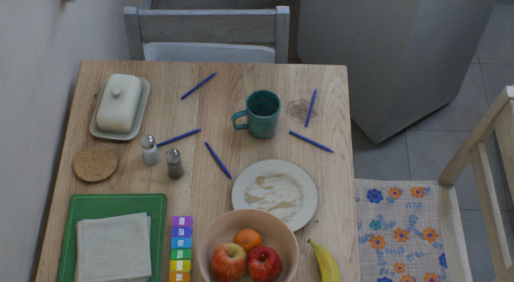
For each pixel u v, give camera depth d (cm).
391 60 216.9
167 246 150.8
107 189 158.4
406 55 209.2
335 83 175.9
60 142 171.2
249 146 165.2
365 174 248.2
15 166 140.1
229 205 156.5
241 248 142.6
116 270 145.5
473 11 213.5
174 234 149.6
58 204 156.2
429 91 240.5
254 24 177.6
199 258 141.7
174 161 153.8
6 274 136.4
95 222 151.3
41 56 154.9
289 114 170.5
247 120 163.6
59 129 170.1
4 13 132.2
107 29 220.0
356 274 147.7
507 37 284.7
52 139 164.5
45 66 158.0
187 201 156.9
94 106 171.2
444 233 186.2
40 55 154.2
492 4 218.6
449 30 213.6
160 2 293.6
